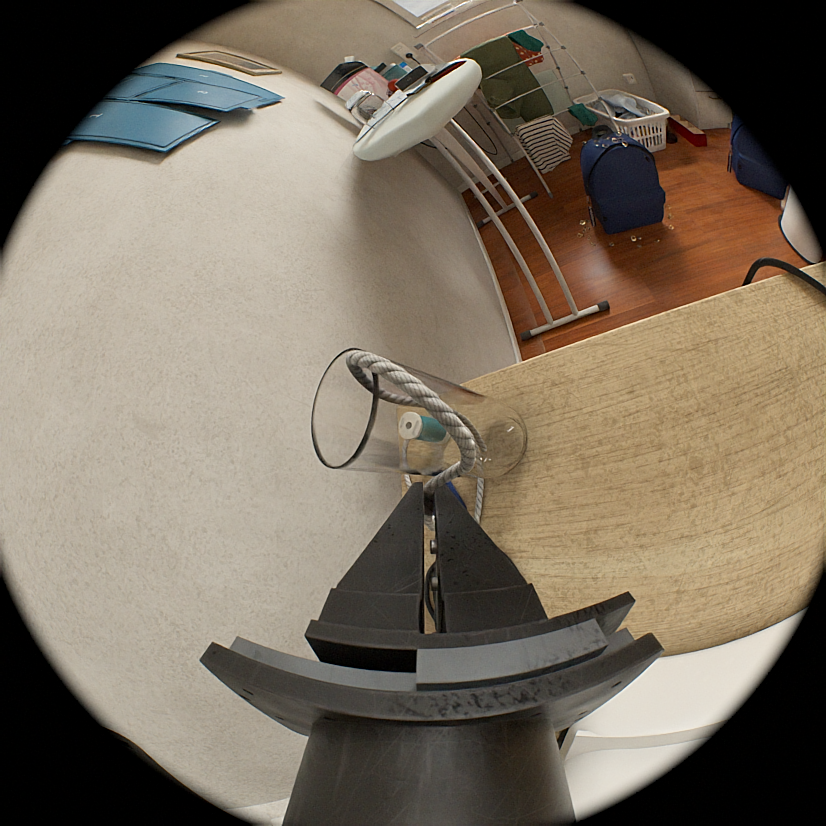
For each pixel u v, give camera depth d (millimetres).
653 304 580
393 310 412
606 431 136
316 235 316
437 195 911
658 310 567
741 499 55
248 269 226
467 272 791
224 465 178
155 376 142
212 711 64
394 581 63
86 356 86
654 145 376
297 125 325
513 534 168
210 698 73
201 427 169
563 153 655
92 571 55
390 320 399
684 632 53
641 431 119
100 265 86
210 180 179
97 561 63
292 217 286
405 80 177
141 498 114
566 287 747
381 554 75
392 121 211
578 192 781
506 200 1103
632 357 128
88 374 88
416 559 72
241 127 205
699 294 433
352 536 254
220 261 199
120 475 104
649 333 119
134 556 93
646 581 91
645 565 95
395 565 69
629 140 274
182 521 136
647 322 120
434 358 468
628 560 105
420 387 66
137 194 98
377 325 372
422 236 604
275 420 226
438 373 465
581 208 778
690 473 89
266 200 252
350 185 419
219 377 190
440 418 67
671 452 101
